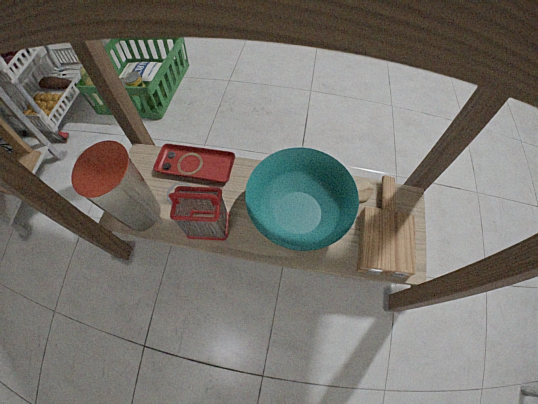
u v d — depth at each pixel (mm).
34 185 414
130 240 817
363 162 936
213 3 98
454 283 447
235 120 1010
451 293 450
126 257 779
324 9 93
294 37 108
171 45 1223
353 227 669
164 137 981
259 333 712
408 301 620
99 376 642
